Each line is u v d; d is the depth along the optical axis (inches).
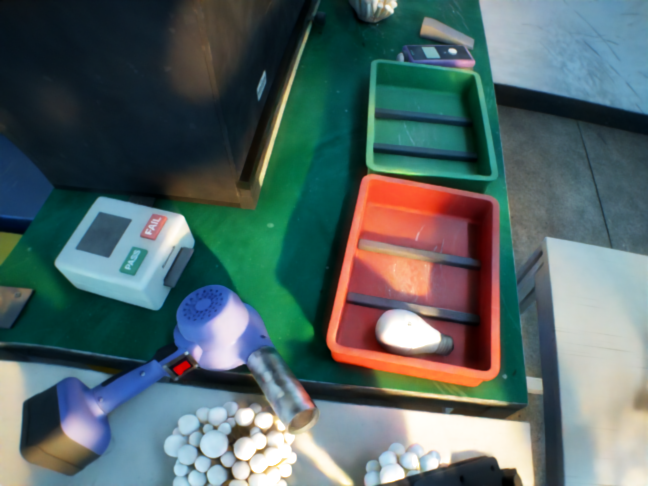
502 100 78.71
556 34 66.37
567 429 20.15
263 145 24.69
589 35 65.85
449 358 21.15
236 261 22.88
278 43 26.71
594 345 22.57
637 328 23.37
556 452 20.38
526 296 29.92
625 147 78.20
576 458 19.47
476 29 37.47
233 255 23.05
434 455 16.83
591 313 23.55
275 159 26.82
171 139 20.27
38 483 16.74
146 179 22.97
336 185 26.25
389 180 23.97
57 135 20.33
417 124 29.55
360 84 31.41
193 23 14.96
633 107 76.52
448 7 39.14
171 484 17.22
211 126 19.44
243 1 18.62
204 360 17.84
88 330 20.12
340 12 36.62
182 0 14.25
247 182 22.66
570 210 68.02
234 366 18.31
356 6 34.54
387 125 29.19
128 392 16.80
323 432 18.98
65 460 15.24
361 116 29.62
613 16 63.27
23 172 34.69
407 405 49.90
